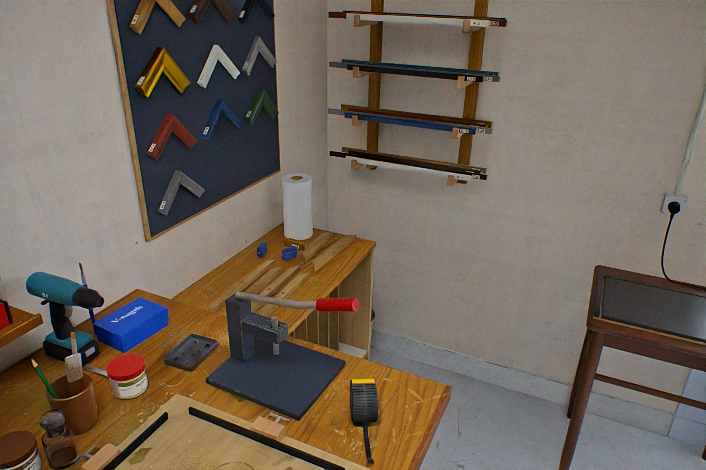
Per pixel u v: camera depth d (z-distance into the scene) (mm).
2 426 1065
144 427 1049
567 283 2213
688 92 1783
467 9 1973
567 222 2117
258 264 1884
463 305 2463
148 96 1394
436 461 2132
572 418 1929
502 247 2273
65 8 1179
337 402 1141
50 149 1214
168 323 1386
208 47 1588
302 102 2172
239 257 1928
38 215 1220
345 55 2241
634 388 1787
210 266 1838
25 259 1213
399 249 2493
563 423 2326
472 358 2534
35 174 1194
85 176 1312
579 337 2282
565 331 2298
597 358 1796
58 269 1296
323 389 1164
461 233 2328
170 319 1403
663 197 1937
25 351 1259
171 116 1479
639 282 1938
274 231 2128
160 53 1396
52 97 1194
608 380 1817
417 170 2114
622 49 1815
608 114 1909
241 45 1724
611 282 1934
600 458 2159
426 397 1159
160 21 1405
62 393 1066
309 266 1878
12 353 1230
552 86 1951
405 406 1133
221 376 1187
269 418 1096
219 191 1772
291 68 2048
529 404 2426
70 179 1276
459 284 2429
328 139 2429
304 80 2152
